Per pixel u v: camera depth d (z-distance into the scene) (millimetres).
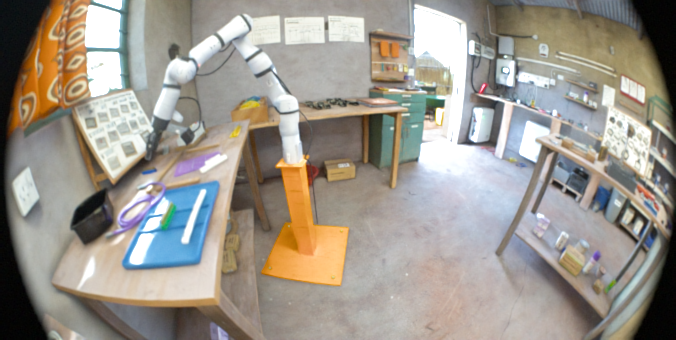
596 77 986
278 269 1186
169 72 465
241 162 2091
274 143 2140
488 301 849
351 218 1653
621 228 697
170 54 1014
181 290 208
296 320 891
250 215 1385
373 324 865
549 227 1005
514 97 2600
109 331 190
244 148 1206
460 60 2597
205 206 385
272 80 812
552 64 1664
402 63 2200
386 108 1641
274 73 780
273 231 1521
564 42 1307
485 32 2367
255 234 1484
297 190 1060
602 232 861
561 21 1170
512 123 2778
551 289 727
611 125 427
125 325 253
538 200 1129
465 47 2414
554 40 1466
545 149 747
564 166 1788
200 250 274
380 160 2339
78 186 267
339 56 1962
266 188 2094
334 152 2440
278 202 1869
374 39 1967
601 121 1103
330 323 880
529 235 999
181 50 1175
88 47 265
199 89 1608
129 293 168
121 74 578
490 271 1035
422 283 1062
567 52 1333
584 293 432
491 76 2824
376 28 1932
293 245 1380
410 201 1821
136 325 340
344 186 2096
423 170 2351
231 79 1696
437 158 2652
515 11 1881
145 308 444
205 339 566
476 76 2702
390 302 976
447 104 3248
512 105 2188
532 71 2094
